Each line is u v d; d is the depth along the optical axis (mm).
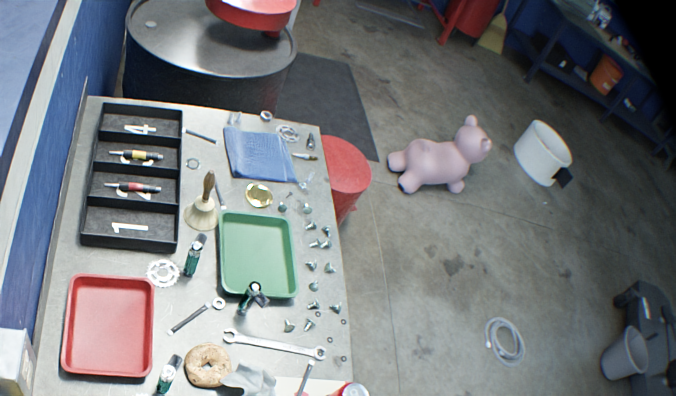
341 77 2748
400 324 2048
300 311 1070
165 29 1479
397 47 3044
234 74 1368
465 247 2271
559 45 3044
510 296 2166
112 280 1042
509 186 2529
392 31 3150
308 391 993
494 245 2301
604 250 2425
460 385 1939
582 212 2551
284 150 1263
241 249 1124
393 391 1914
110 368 989
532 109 3009
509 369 1986
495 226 2363
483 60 3212
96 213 1139
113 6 1774
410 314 2073
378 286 2123
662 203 2886
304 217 1180
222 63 1415
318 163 1263
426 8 3452
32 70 587
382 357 1976
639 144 3287
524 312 2132
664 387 1783
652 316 2001
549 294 2201
